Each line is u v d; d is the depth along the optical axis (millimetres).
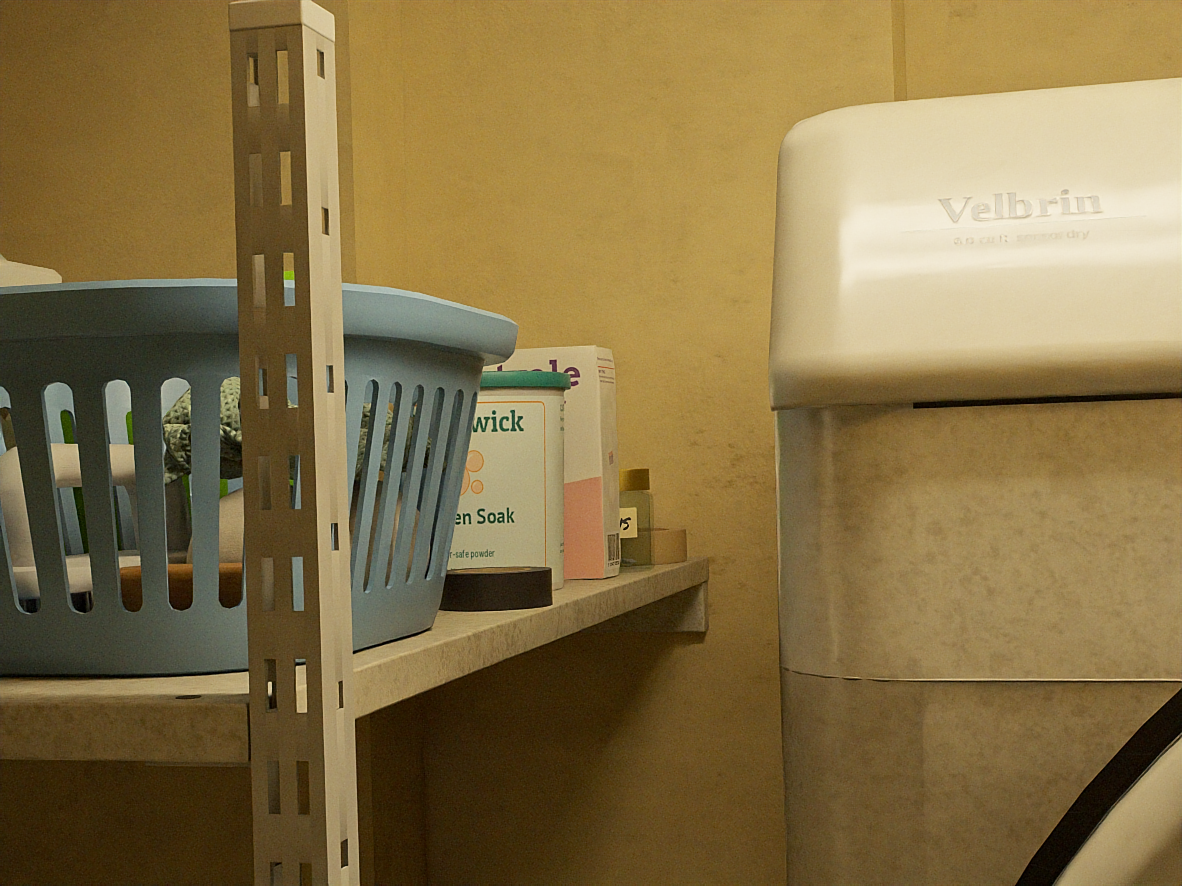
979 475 538
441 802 1357
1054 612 526
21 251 1329
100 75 1312
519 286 1342
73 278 1317
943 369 538
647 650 1315
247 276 531
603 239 1325
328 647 529
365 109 1287
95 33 1313
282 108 528
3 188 1333
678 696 1309
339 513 541
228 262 1284
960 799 530
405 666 666
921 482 542
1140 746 522
